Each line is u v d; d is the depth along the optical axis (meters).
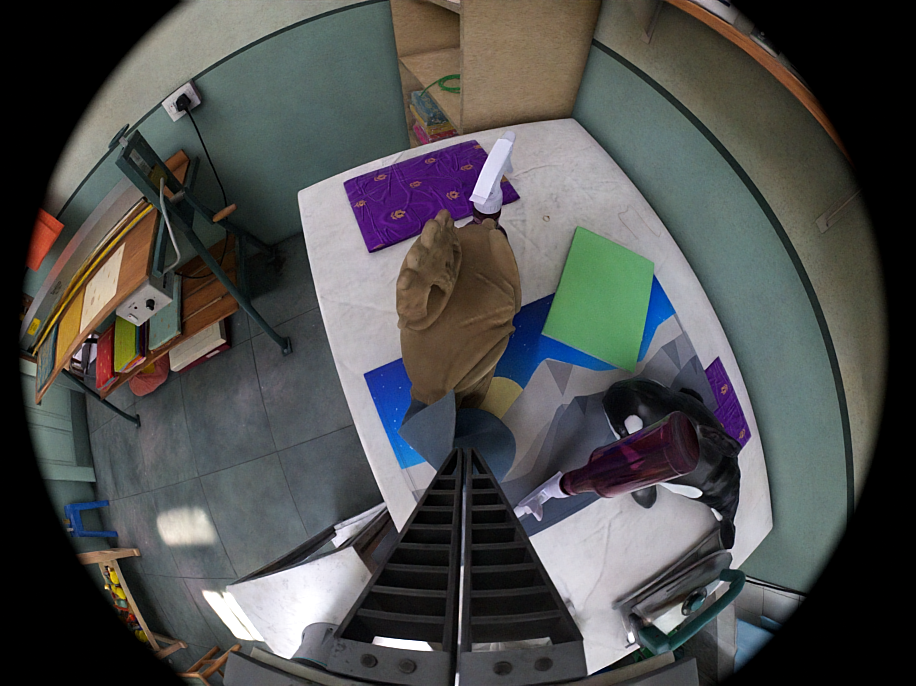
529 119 0.681
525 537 0.094
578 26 0.408
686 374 0.481
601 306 0.507
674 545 0.395
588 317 0.502
